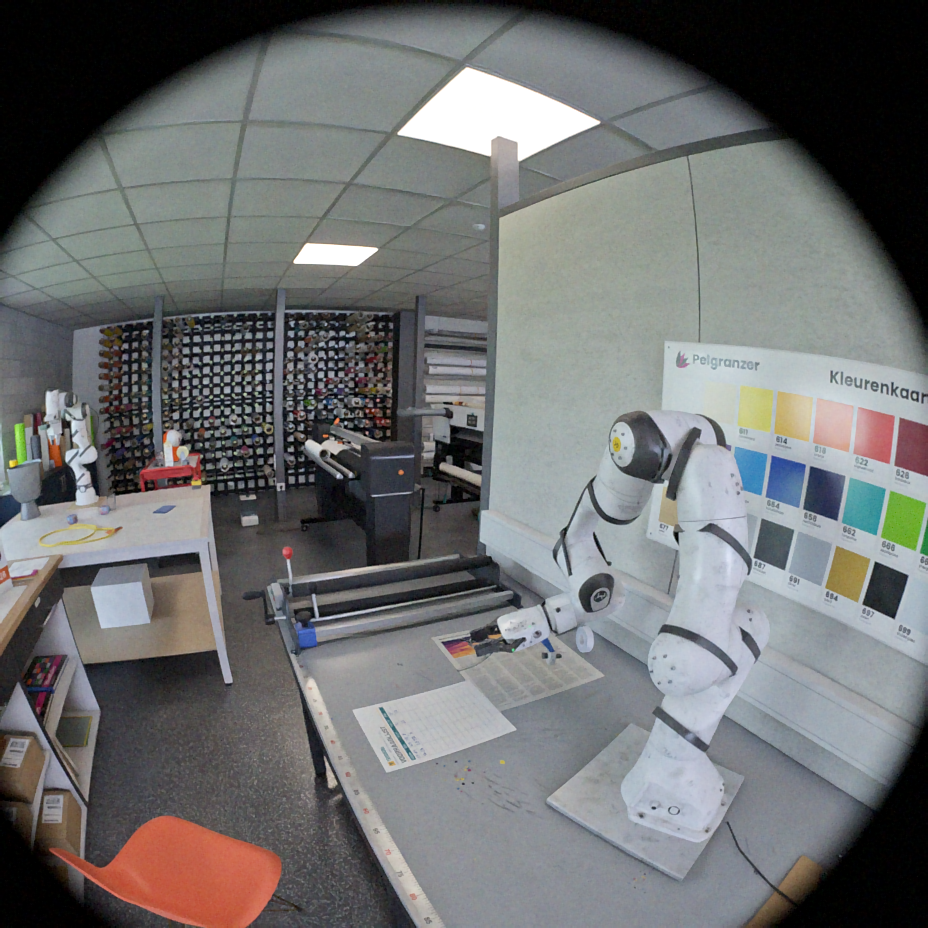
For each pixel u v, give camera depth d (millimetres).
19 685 994
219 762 1756
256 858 937
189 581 3040
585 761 823
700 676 525
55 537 1927
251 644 2761
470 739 899
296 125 1228
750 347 771
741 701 871
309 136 1337
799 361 671
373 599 1420
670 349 969
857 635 607
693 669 524
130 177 1293
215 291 4203
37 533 1964
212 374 5595
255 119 1121
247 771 1737
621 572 1213
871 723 514
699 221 794
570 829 657
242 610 3179
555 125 1221
